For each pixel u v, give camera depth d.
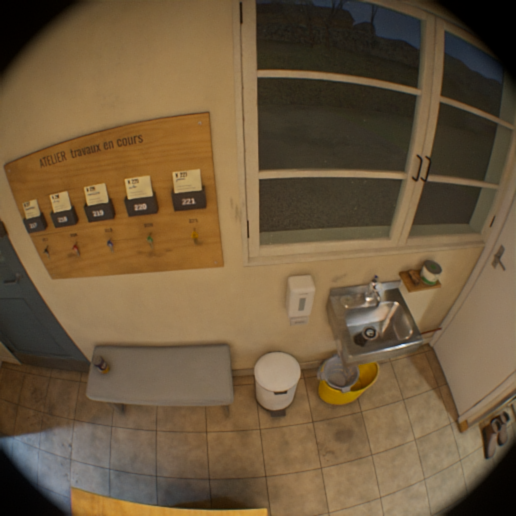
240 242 1.141
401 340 1.175
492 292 1.262
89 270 1.133
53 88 0.622
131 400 1.296
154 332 1.483
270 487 1.275
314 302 1.430
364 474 1.278
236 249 1.162
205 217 1.030
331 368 1.665
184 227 1.048
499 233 1.177
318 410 1.656
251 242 1.178
